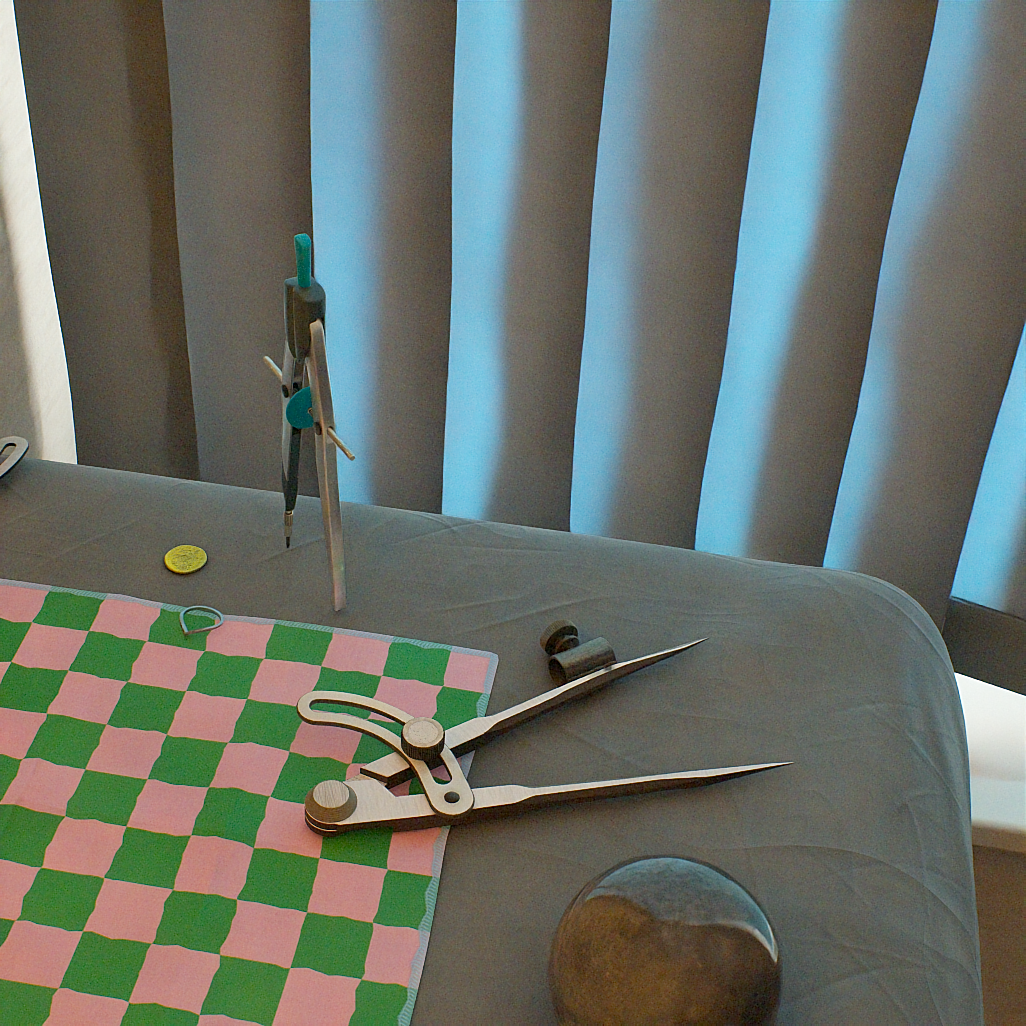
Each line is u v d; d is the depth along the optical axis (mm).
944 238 884
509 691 777
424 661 788
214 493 879
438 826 712
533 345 957
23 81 960
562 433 980
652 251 915
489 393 990
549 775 740
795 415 957
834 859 712
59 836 703
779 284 917
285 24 862
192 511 863
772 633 807
